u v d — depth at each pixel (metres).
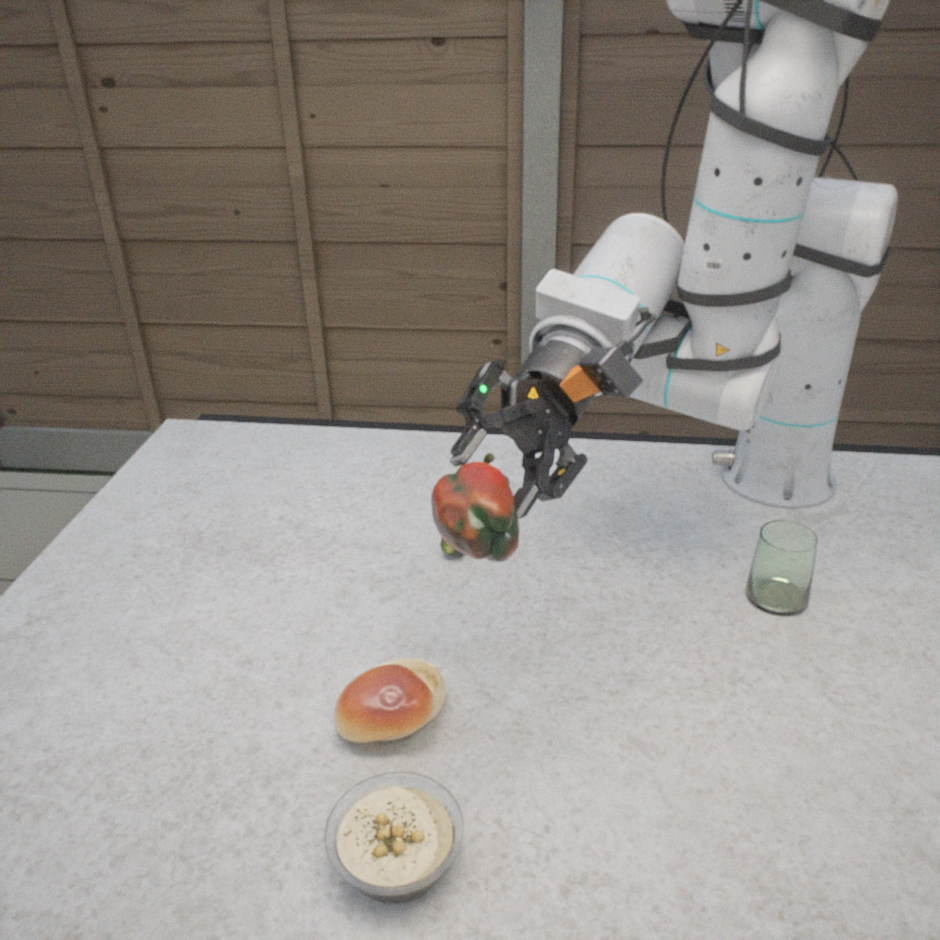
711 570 1.085
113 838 0.775
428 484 1.278
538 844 0.759
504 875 0.735
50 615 1.043
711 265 0.836
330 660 0.964
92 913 0.715
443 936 0.690
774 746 0.845
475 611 1.029
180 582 1.092
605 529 1.167
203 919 0.708
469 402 0.763
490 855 0.751
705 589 1.053
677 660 0.950
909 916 0.695
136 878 0.741
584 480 1.276
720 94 0.776
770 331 0.878
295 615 1.032
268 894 0.725
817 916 0.697
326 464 1.336
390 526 1.187
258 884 0.733
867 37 0.720
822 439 1.170
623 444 1.366
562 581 1.074
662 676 0.930
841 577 1.066
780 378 1.132
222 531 1.187
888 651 0.954
